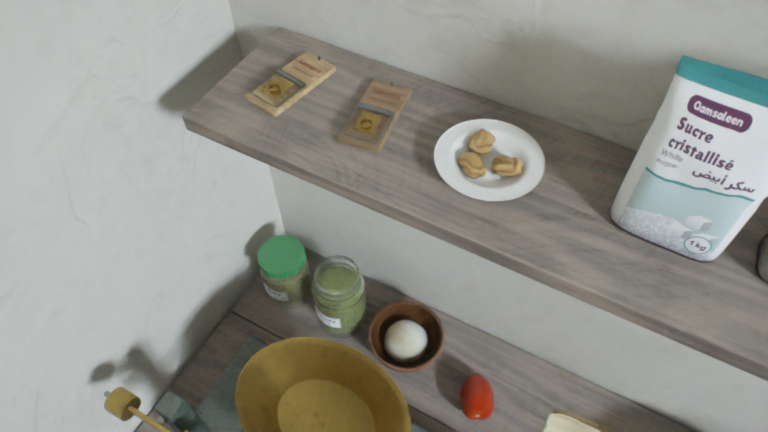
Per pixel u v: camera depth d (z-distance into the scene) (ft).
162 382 3.174
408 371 3.113
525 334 3.247
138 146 2.319
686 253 1.678
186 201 2.742
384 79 2.192
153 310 2.841
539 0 1.763
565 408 3.153
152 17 2.125
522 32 1.872
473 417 3.029
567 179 1.891
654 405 3.119
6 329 2.075
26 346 2.191
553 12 1.769
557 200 1.839
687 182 1.505
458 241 1.787
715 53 1.615
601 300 1.648
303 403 2.747
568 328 2.989
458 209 1.818
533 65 1.943
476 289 3.157
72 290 2.297
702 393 2.821
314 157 1.953
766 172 1.391
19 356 2.179
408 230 3.064
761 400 2.632
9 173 1.846
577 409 3.149
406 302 3.343
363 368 2.713
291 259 3.252
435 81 2.184
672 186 1.538
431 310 3.311
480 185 1.830
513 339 3.355
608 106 1.913
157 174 2.485
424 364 3.114
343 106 2.103
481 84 2.112
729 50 1.589
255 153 2.008
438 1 1.944
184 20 2.275
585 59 1.830
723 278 1.664
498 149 1.950
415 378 3.260
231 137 2.015
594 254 1.715
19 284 2.051
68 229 2.158
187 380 3.257
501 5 1.839
